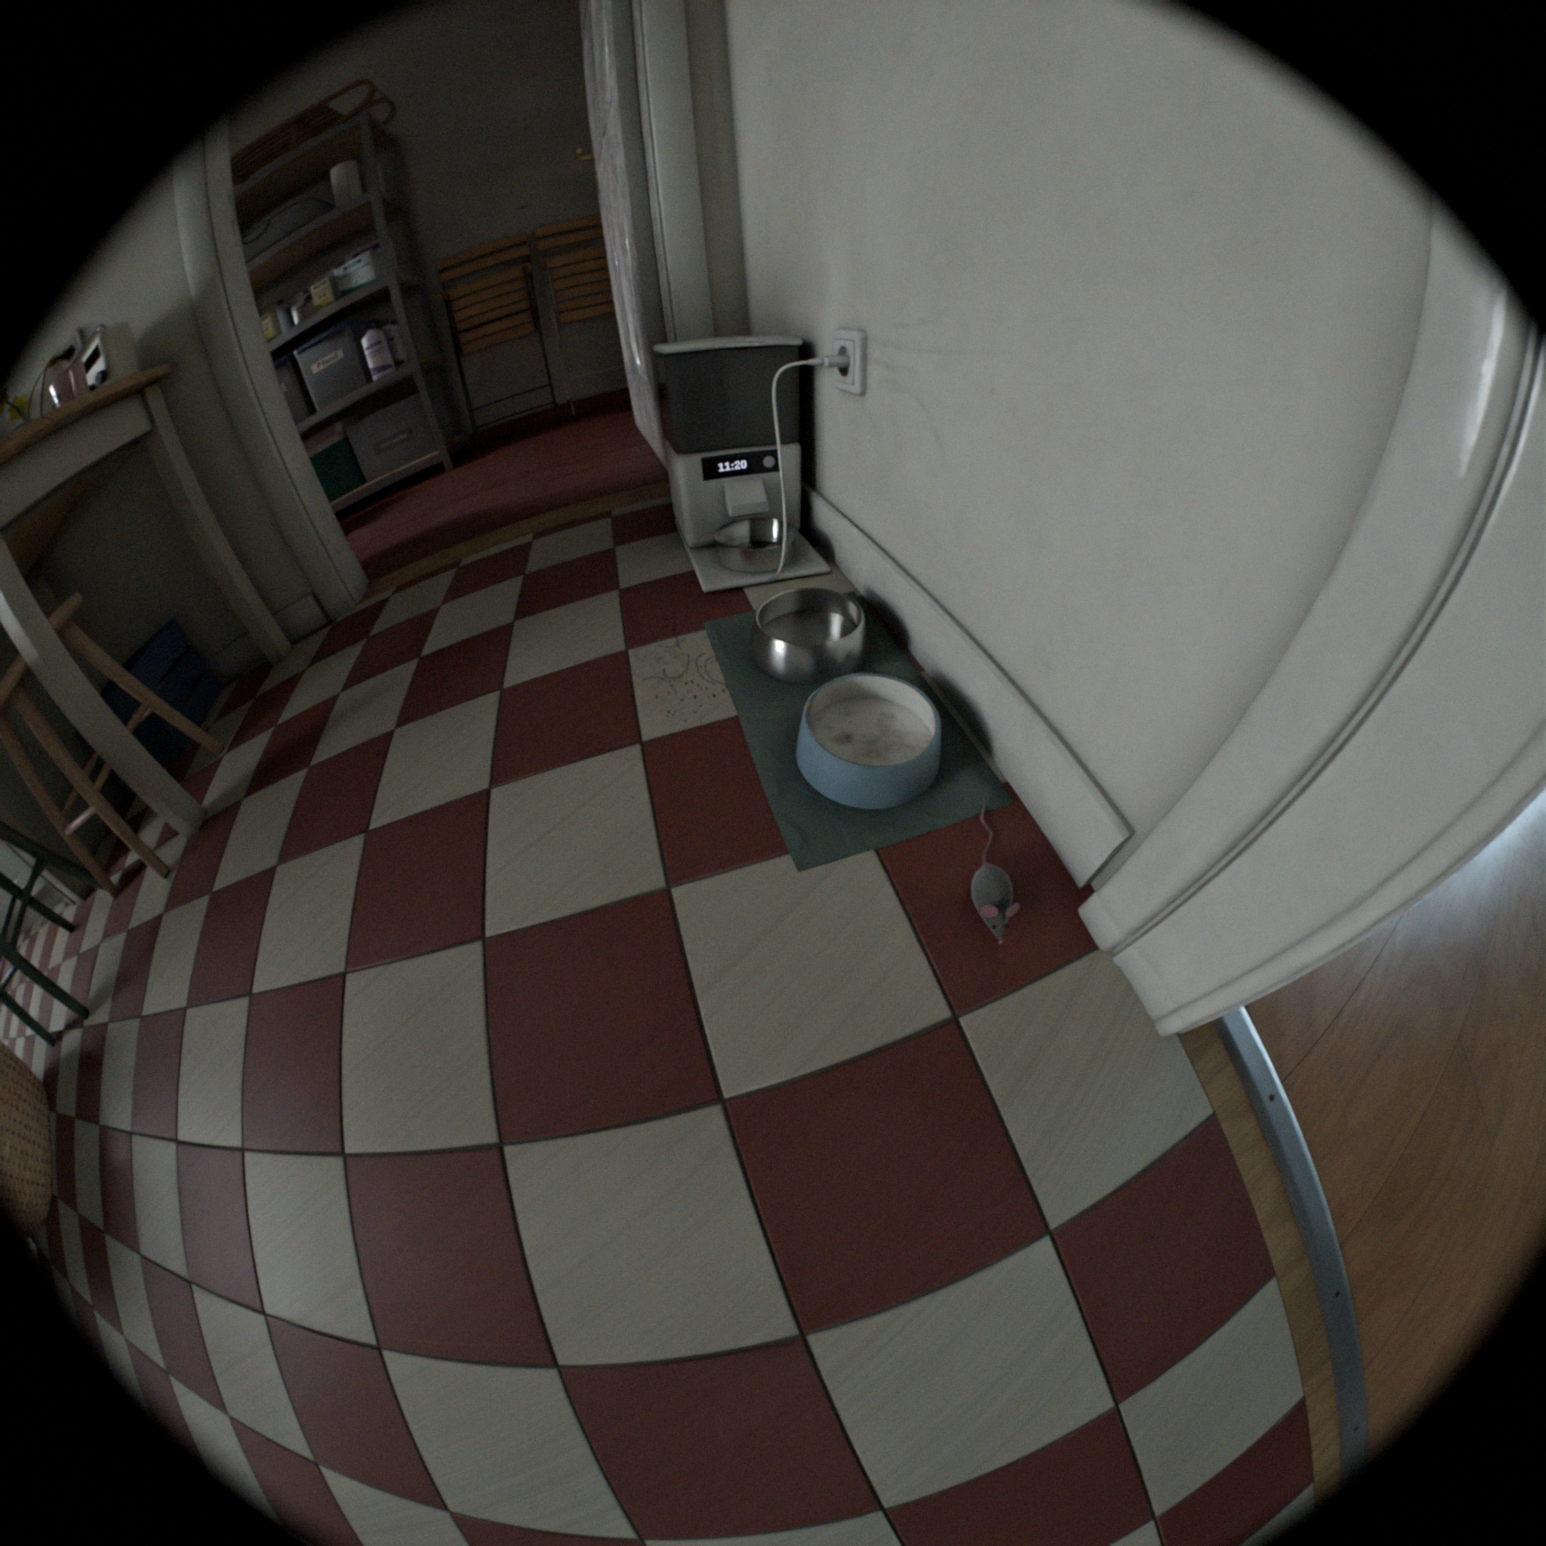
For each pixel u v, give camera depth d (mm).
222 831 461
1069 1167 251
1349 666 122
